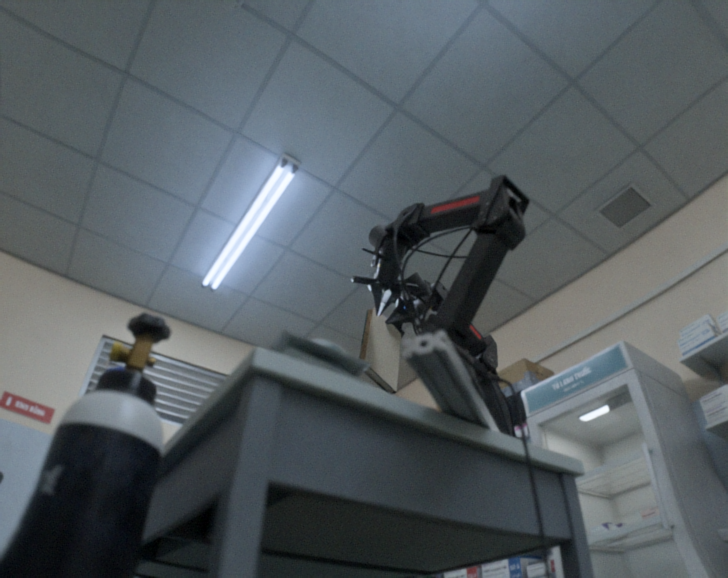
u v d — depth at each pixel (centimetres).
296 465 55.9
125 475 50.5
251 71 214.6
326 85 219.5
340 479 58.3
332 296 339.7
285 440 56.8
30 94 218.6
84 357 305.6
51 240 298.6
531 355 328.2
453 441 73.9
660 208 272.2
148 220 285.4
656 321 259.4
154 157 250.7
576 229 286.7
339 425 62.7
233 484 49.7
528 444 81.9
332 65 212.0
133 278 326.9
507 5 190.3
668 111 223.3
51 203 274.5
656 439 174.4
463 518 66.4
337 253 305.1
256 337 381.6
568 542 77.9
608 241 294.1
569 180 259.0
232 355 373.8
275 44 205.1
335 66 212.3
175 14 193.6
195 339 362.5
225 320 363.8
